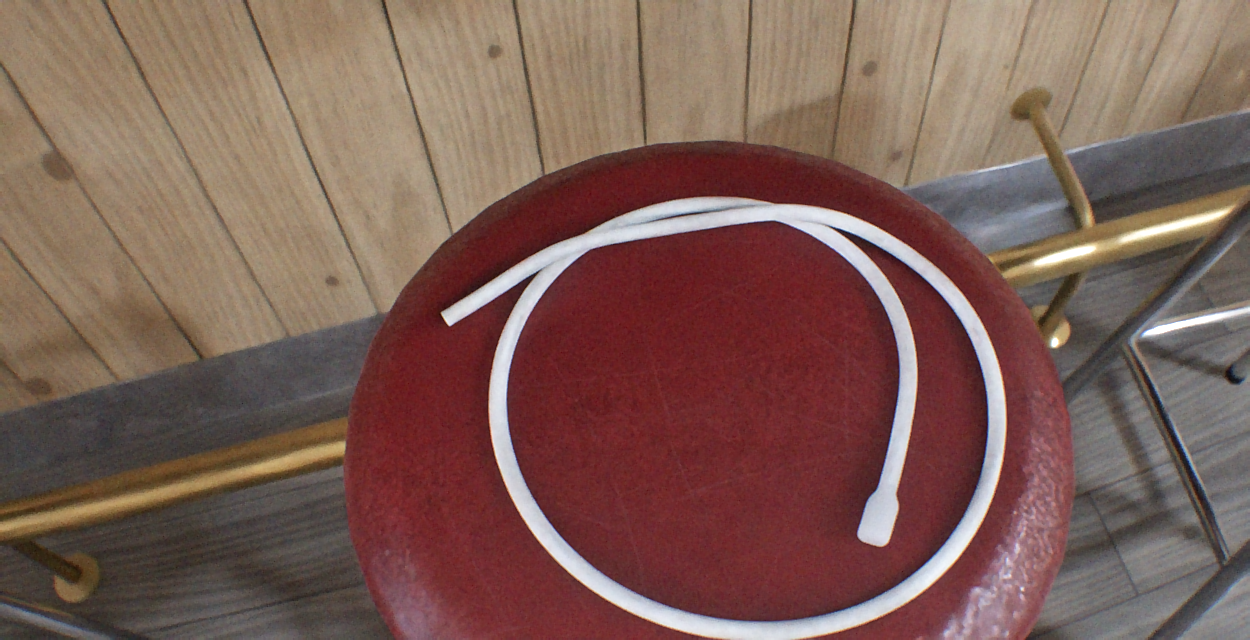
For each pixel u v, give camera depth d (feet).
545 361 1.569
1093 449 4.140
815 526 1.404
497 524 1.422
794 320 1.595
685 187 1.754
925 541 1.383
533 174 3.681
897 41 3.614
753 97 3.663
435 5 2.948
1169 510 3.962
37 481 4.205
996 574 1.356
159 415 4.206
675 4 3.206
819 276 1.641
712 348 1.572
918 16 3.533
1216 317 3.460
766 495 1.433
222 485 3.433
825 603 1.341
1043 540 1.408
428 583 1.383
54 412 3.969
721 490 1.440
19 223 3.104
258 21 2.798
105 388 3.944
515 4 3.062
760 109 3.726
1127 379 4.322
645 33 3.274
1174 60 4.136
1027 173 4.536
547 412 1.520
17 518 3.318
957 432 1.476
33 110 2.771
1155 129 4.552
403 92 3.190
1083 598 3.779
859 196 1.732
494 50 3.158
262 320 3.910
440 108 3.293
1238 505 3.951
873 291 1.621
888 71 3.737
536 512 1.404
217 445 4.295
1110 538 3.912
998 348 1.553
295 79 3.014
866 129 3.985
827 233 1.657
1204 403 4.234
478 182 3.633
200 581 3.940
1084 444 4.156
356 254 3.758
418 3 2.924
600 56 3.304
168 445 4.299
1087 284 4.616
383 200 3.567
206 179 3.229
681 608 1.345
